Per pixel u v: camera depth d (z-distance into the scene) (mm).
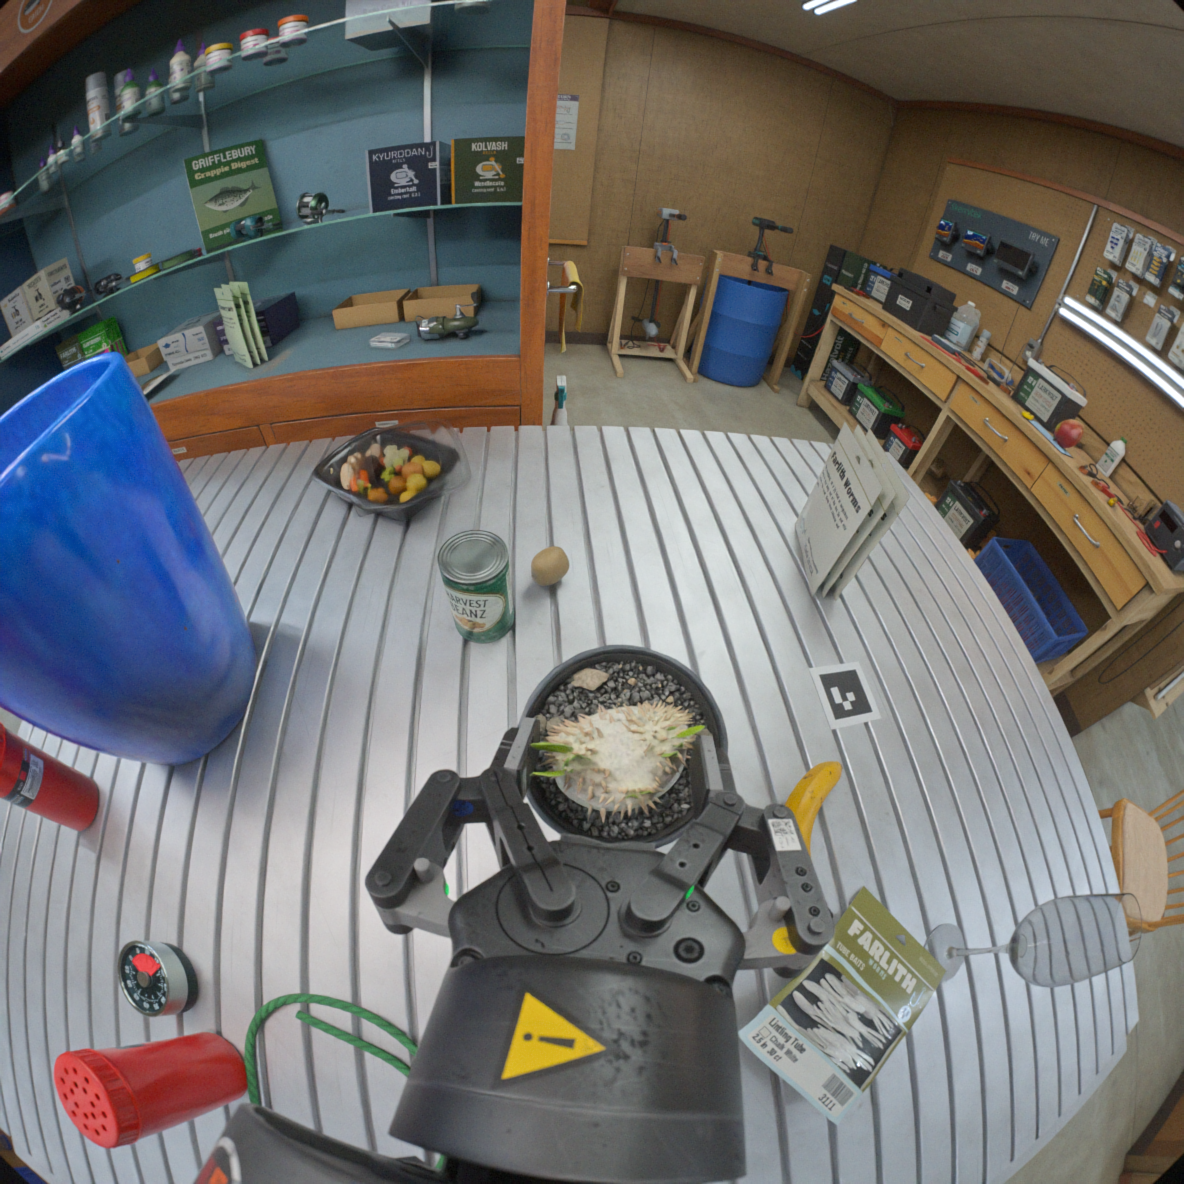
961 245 1425
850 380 2247
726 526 651
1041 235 969
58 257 474
